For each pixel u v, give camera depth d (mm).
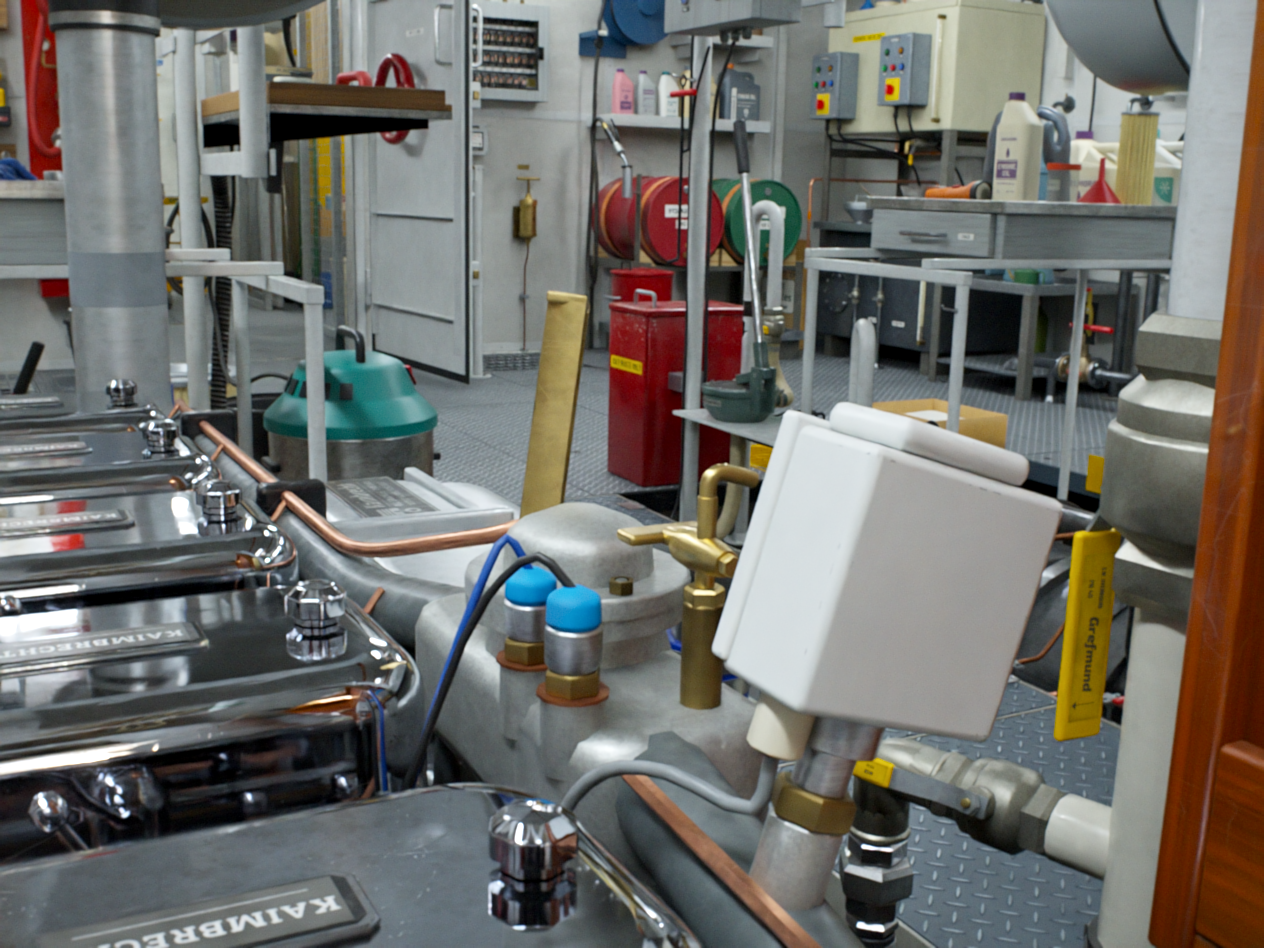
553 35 5852
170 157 11586
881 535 424
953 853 1532
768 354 3247
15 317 5071
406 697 610
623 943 385
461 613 703
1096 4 2324
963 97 5292
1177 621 752
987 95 5346
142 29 1492
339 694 589
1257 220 518
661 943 388
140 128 1516
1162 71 2362
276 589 712
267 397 3130
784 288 6362
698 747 559
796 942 429
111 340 1543
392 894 409
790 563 441
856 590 424
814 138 6590
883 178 6461
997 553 450
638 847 529
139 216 1532
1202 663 559
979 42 5274
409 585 806
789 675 429
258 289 8647
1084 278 3414
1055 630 2692
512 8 5617
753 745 447
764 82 6394
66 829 496
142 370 1566
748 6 2655
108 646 608
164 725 554
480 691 636
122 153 1506
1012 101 2754
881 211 3045
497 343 6022
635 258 5682
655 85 5939
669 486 3389
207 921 384
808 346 3056
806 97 6521
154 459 1032
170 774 554
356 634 644
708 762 547
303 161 6687
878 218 3057
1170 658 758
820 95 5844
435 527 1130
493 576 642
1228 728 558
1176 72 2342
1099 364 4709
